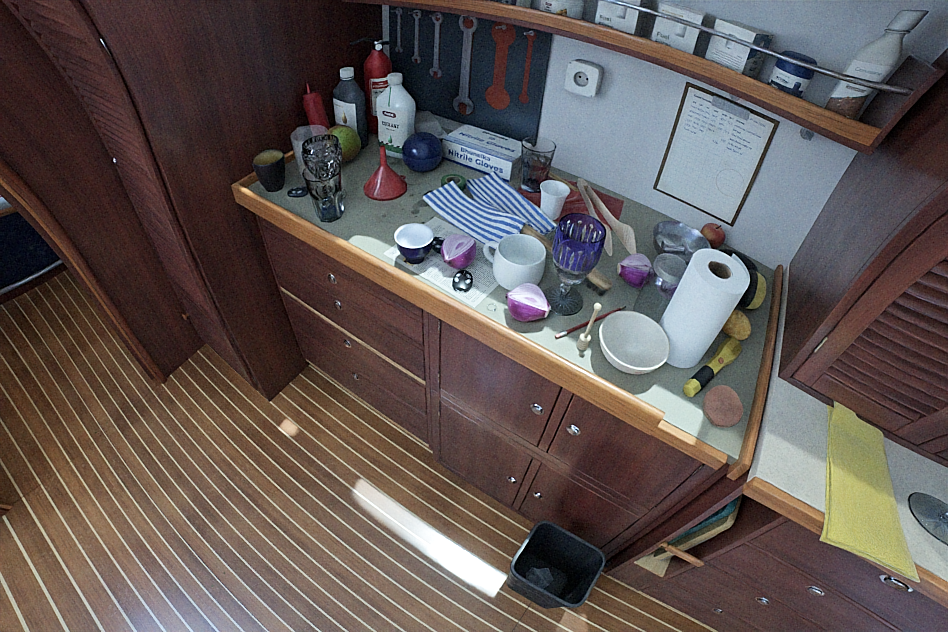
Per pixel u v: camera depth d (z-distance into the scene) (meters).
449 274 0.905
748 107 0.811
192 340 1.702
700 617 1.056
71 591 1.083
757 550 0.713
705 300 0.664
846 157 0.740
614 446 0.874
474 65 1.132
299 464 1.474
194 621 1.069
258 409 1.601
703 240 0.995
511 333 0.784
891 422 0.620
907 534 0.532
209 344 1.651
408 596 1.213
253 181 1.102
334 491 1.423
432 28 1.116
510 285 0.863
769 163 0.861
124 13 0.639
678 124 0.938
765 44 0.661
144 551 1.179
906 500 0.567
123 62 0.672
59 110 0.911
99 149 1.030
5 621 1.039
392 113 1.101
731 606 0.912
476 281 0.896
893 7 0.586
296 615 1.130
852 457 0.607
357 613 1.160
